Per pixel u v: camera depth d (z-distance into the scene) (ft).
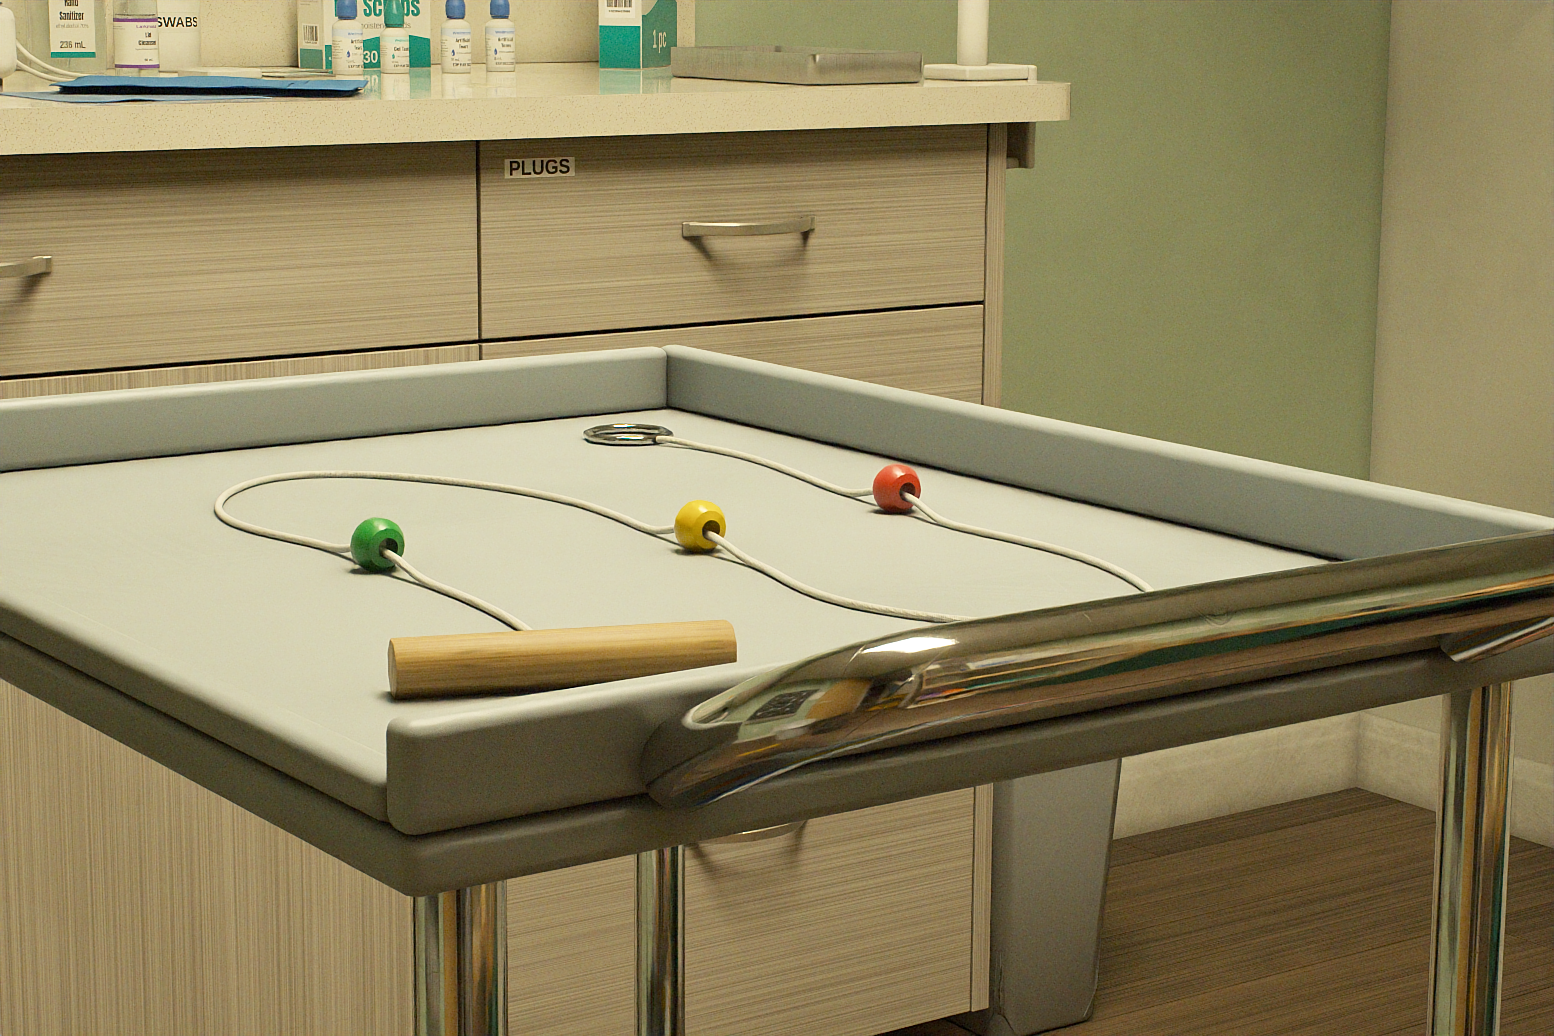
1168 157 10.931
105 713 2.523
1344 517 3.075
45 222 6.498
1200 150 11.019
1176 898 10.564
